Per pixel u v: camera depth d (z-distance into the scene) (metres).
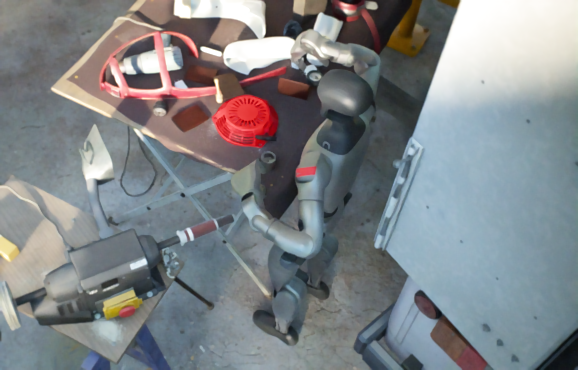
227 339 2.682
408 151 1.515
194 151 2.124
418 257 1.720
